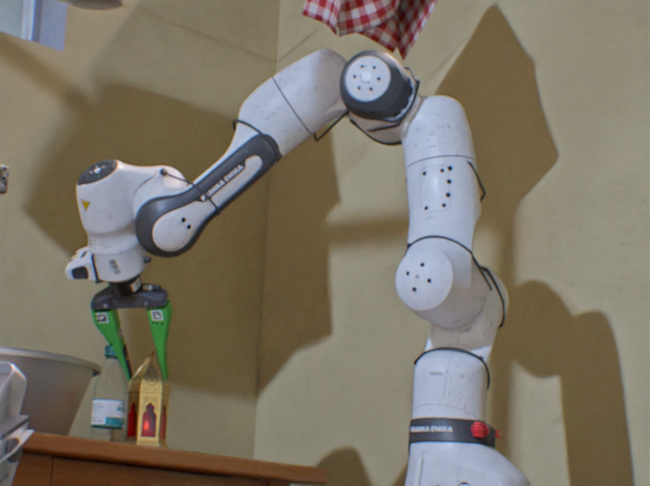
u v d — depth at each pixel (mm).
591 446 3160
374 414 3517
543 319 3277
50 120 3377
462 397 2571
